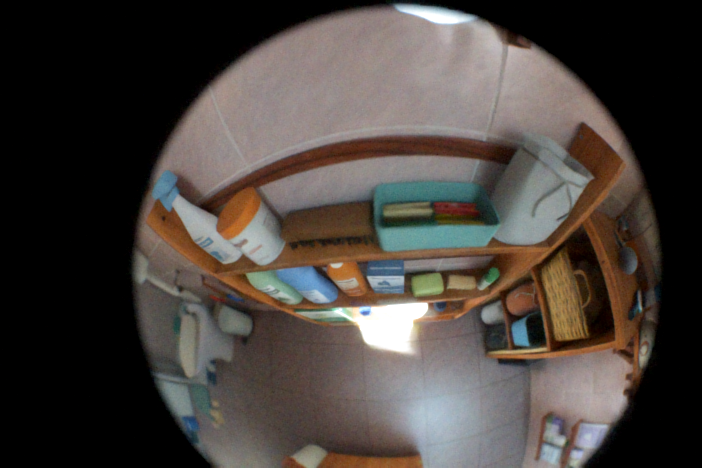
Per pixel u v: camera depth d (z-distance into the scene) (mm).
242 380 790
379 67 89
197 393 600
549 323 417
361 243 262
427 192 256
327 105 124
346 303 533
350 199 272
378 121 155
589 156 100
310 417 741
